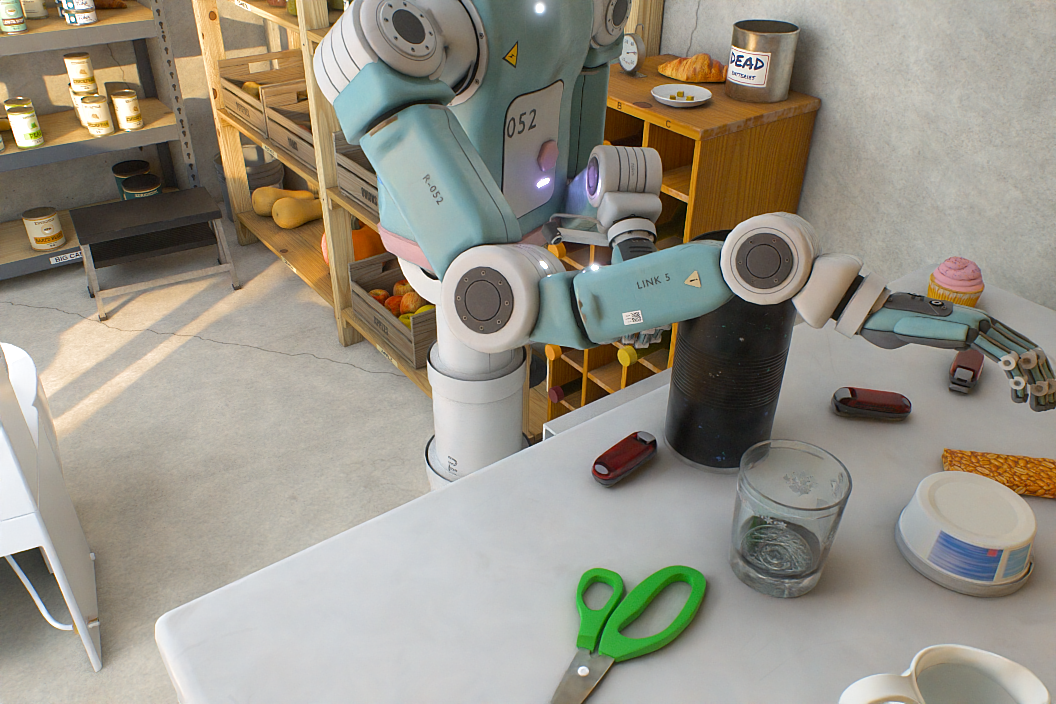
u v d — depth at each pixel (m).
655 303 0.589
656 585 0.666
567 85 0.836
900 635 0.641
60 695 1.554
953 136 1.224
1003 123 1.162
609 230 0.778
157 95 3.072
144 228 2.614
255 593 0.668
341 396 2.334
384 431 2.207
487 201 0.652
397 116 0.650
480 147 0.770
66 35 2.548
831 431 0.847
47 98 2.909
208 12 2.678
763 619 0.652
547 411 1.866
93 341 2.554
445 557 0.702
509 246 0.646
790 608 0.661
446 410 1.005
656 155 0.791
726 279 0.562
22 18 2.486
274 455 2.123
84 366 2.443
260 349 2.527
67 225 2.975
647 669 0.613
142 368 2.437
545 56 0.759
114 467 2.079
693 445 0.787
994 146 1.182
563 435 0.838
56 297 2.774
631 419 0.860
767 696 0.596
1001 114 1.161
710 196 1.323
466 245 0.642
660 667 0.615
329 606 0.658
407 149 0.653
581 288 0.610
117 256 2.725
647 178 0.784
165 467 2.081
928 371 0.937
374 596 0.667
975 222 1.237
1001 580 0.667
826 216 1.442
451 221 0.645
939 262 1.303
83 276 2.896
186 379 2.394
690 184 1.298
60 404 2.291
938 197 1.271
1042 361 0.515
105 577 1.788
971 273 1.024
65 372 2.417
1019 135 1.150
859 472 0.795
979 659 0.512
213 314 2.694
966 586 0.670
